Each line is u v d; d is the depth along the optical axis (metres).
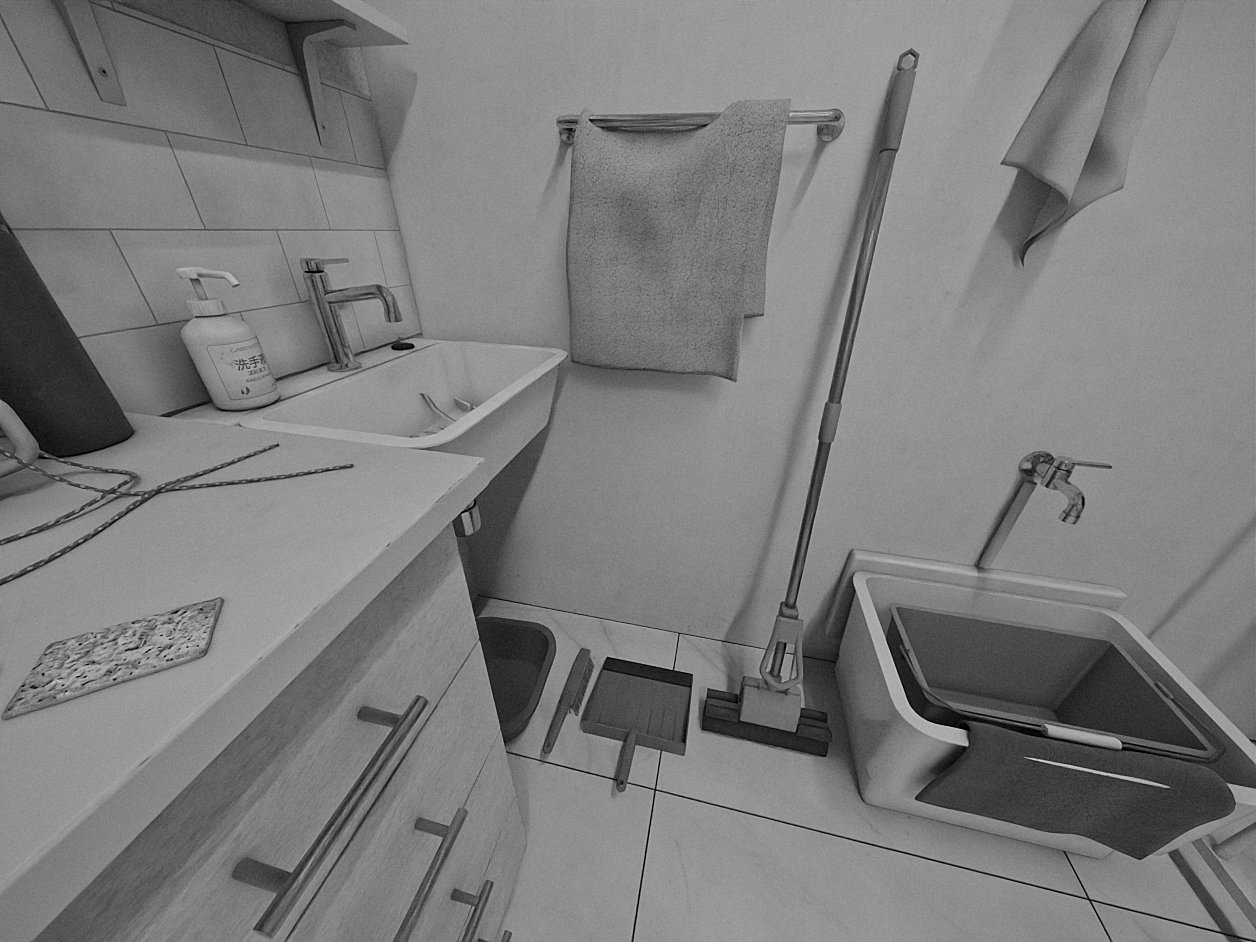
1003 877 0.810
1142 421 0.765
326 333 0.689
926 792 0.731
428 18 0.700
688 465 1.001
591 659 1.166
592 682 1.136
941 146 0.646
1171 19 0.512
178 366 0.545
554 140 0.746
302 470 0.372
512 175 0.785
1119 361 0.729
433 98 0.753
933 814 0.866
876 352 0.801
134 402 0.508
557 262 0.843
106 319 0.476
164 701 0.192
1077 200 0.597
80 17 0.426
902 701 0.724
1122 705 0.805
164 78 0.498
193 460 0.383
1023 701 0.949
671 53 0.659
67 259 0.443
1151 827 0.661
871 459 0.902
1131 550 0.881
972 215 0.677
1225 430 0.746
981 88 0.608
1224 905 0.781
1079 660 0.881
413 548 0.316
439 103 0.755
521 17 0.675
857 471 0.922
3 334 0.335
